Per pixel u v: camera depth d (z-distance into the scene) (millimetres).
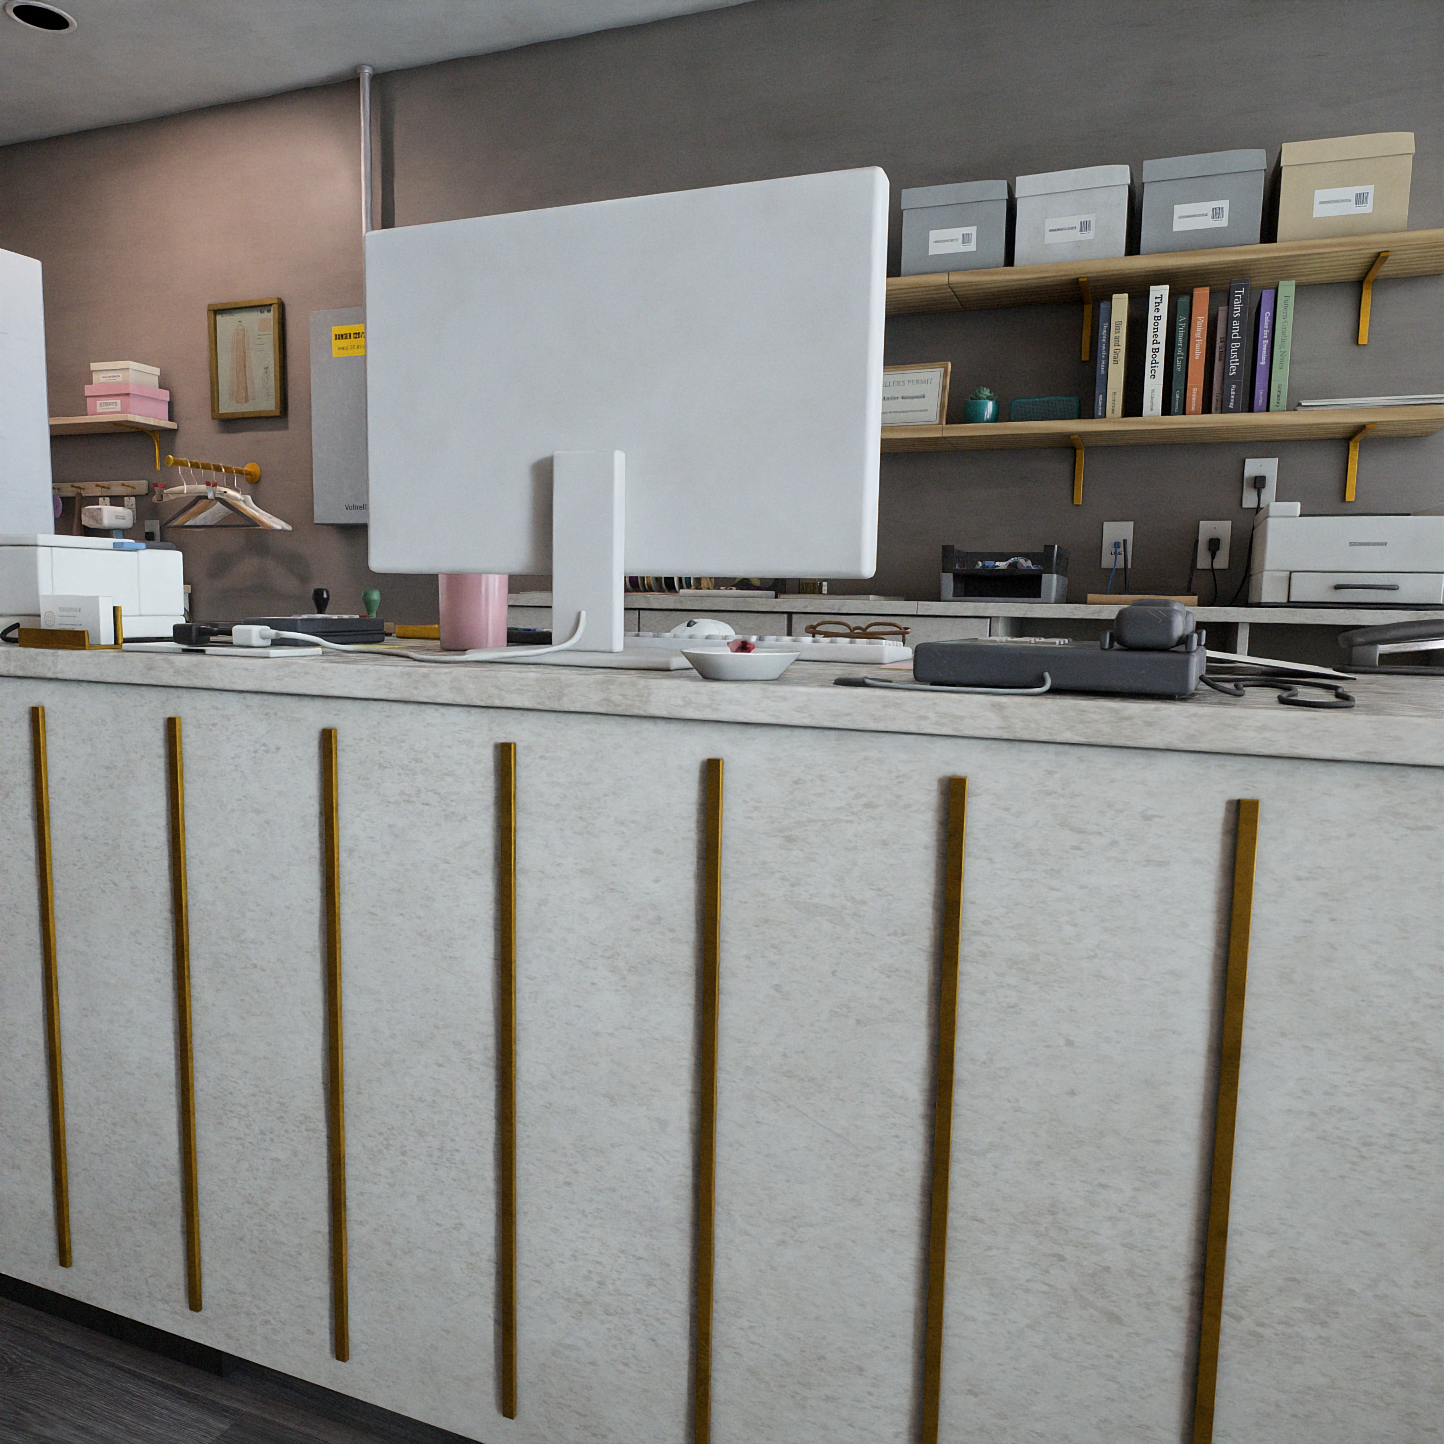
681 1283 918
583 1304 957
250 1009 1069
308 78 3415
